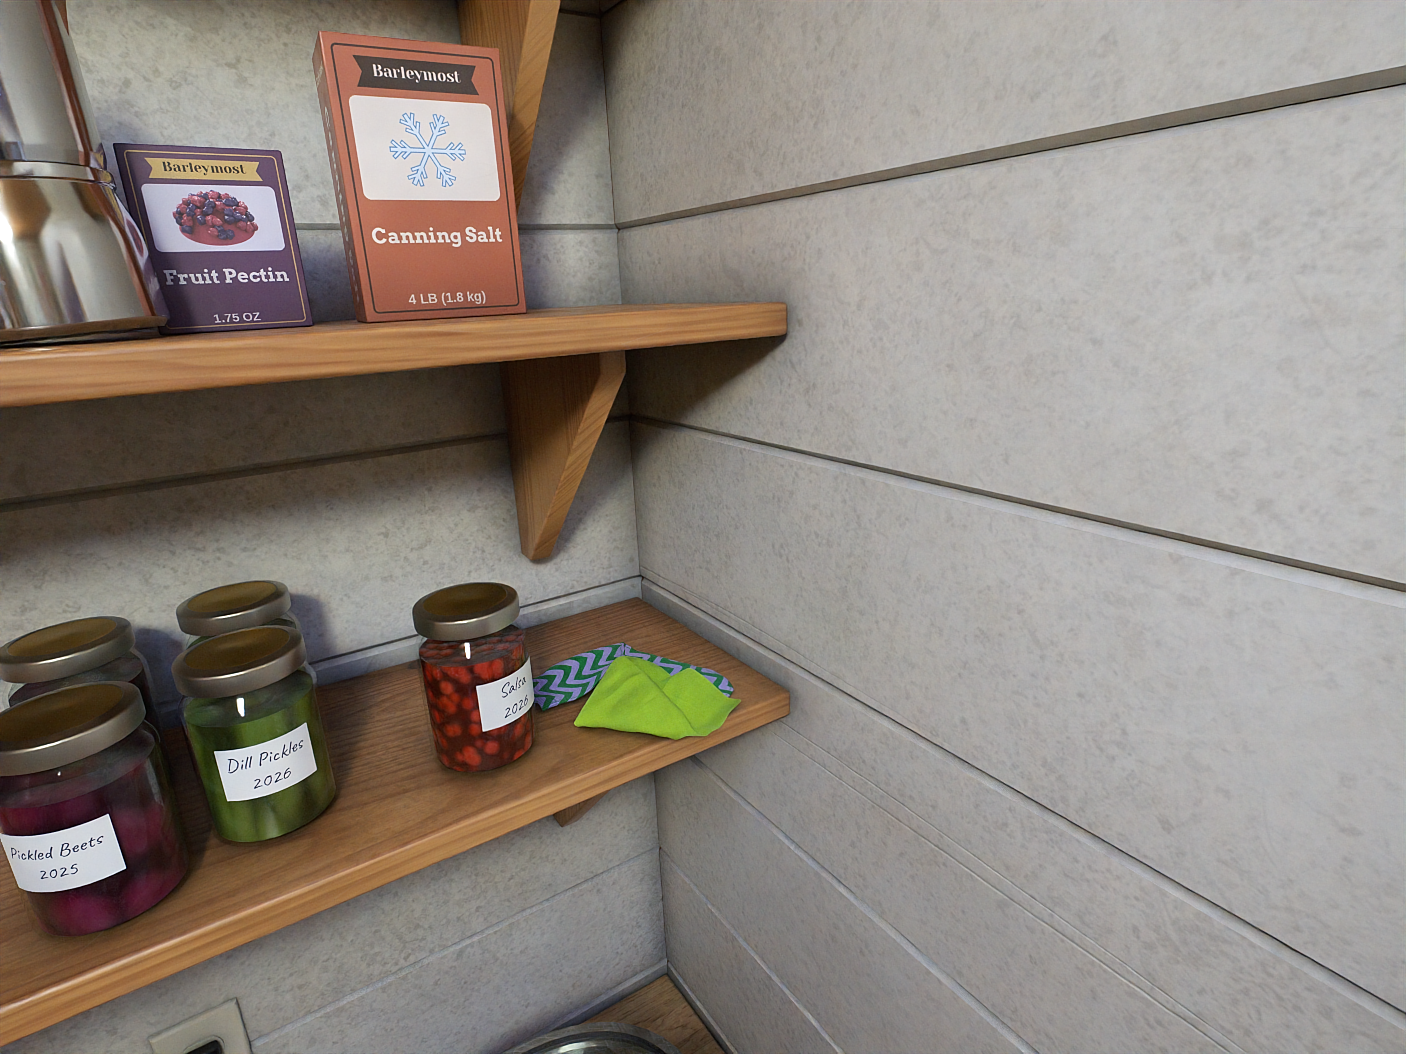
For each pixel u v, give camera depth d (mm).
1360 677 315
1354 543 308
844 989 684
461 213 516
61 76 368
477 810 517
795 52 508
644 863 972
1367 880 327
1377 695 311
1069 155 372
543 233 719
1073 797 443
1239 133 313
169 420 592
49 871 403
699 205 631
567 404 603
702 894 903
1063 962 474
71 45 380
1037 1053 511
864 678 576
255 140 582
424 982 834
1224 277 328
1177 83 327
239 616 547
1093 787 430
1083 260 377
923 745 540
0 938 429
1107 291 370
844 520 560
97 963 410
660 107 650
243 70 569
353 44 463
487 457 738
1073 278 383
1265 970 372
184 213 448
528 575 790
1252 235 316
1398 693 305
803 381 568
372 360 411
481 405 722
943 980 571
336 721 636
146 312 400
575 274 743
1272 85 300
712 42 576
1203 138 324
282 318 487
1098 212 366
